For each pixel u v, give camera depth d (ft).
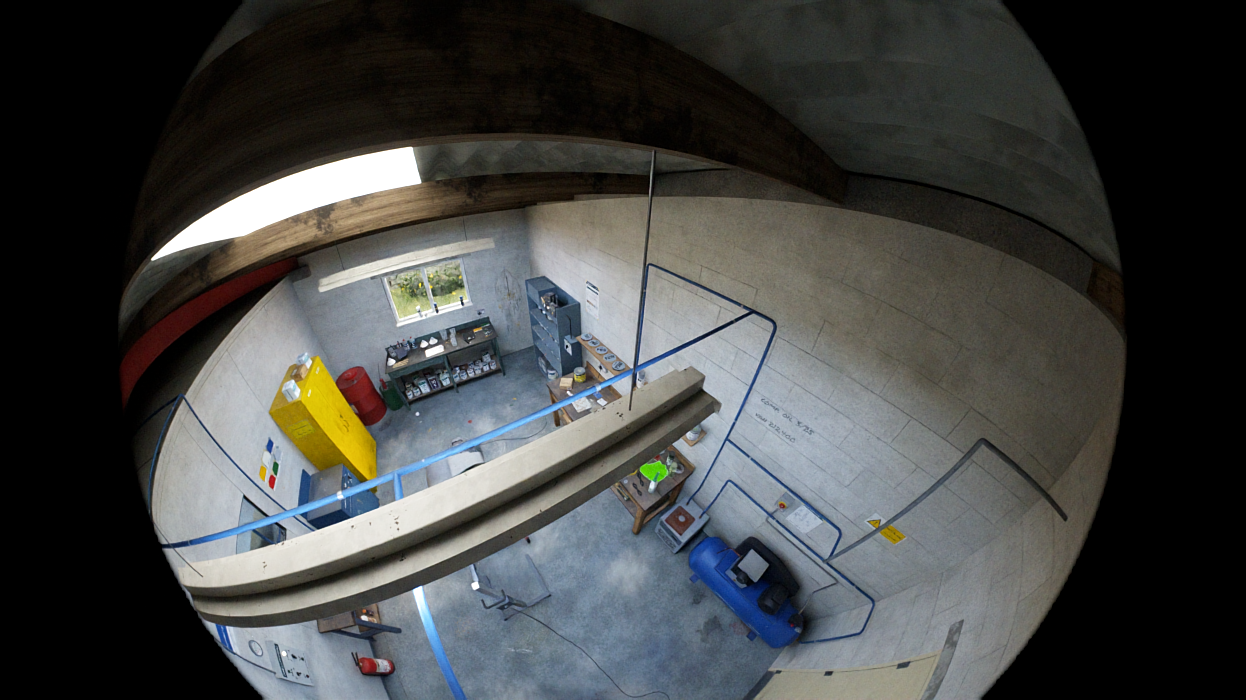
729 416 6.649
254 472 3.215
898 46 0.406
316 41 0.201
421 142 0.612
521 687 4.220
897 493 3.352
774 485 5.912
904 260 2.771
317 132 0.353
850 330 3.766
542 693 4.169
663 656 5.405
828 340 4.146
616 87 0.800
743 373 5.935
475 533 1.351
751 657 5.062
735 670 4.778
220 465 2.007
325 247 8.337
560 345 12.073
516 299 16.360
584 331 12.224
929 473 2.824
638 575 7.736
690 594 7.135
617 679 4.774
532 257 15.186
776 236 4.390
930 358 2.725
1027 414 1.329
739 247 5.089
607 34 0.661
